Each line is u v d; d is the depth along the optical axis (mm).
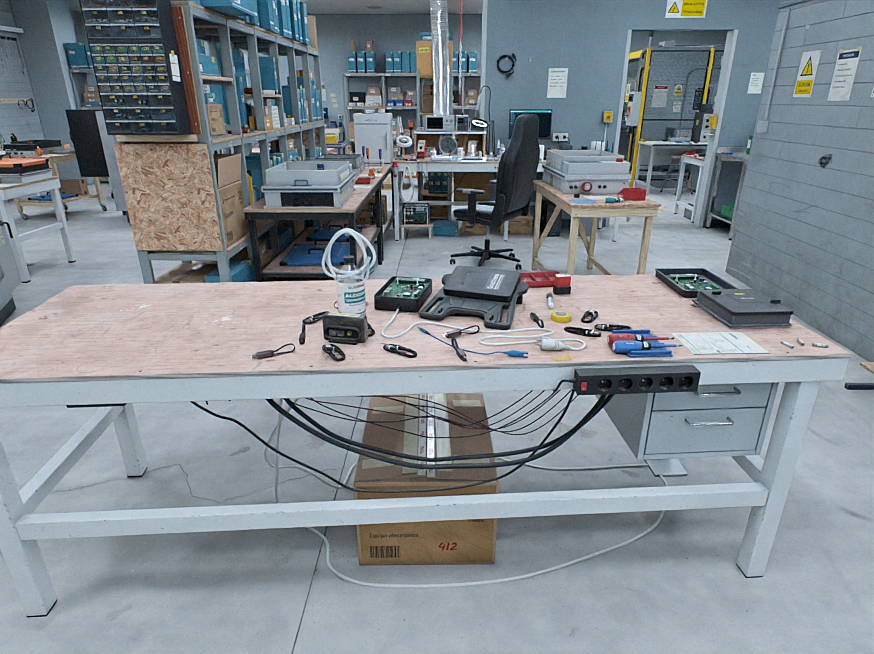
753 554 1773
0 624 1653
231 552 1915
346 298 1679
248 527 1605
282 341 1574
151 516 1576
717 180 6442
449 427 2006
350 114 11571
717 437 1663
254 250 3676
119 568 1849
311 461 2394
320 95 5904
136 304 1855
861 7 3377
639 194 3836
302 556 1898
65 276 4869
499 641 1602
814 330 3749
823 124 3710
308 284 2055
